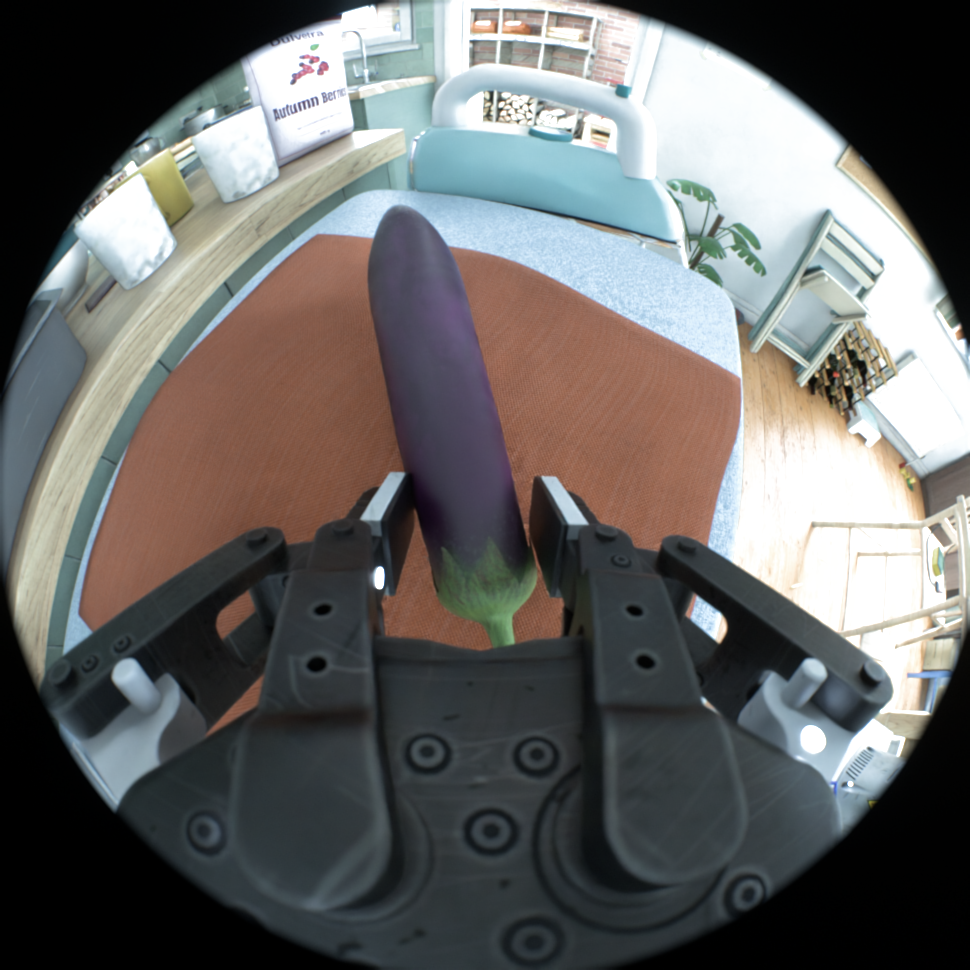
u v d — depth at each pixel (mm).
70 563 124
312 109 180
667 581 62
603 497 140
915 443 1110
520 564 93
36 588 83
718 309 195
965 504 317
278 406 148
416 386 109
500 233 204
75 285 146
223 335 164
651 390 161
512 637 93
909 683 765
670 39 344
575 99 143
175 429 141
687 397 162
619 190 207
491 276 184
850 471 1211
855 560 1039
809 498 1130
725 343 182
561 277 189
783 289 1086
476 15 1148
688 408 159
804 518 1096
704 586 54
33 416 81
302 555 63
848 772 164
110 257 125
